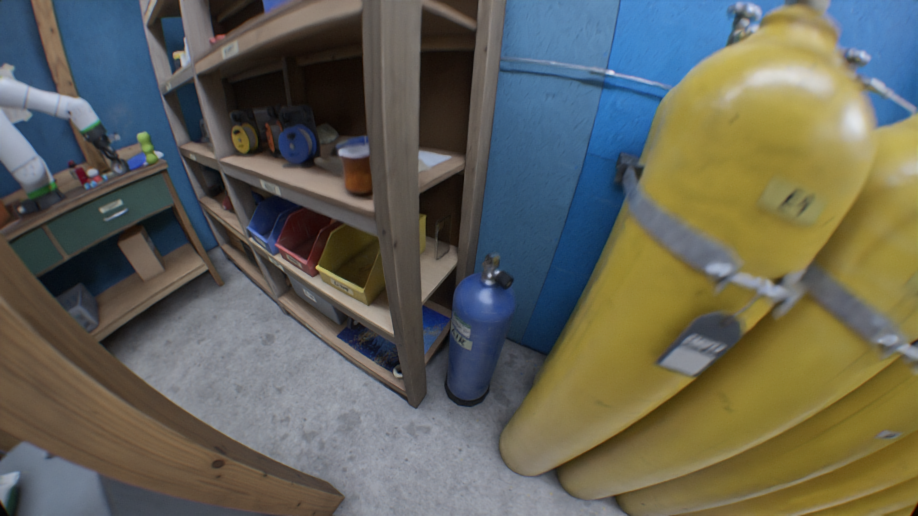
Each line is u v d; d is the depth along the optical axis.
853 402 0.155
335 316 1.072
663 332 0.253
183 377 0.858
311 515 0.489
